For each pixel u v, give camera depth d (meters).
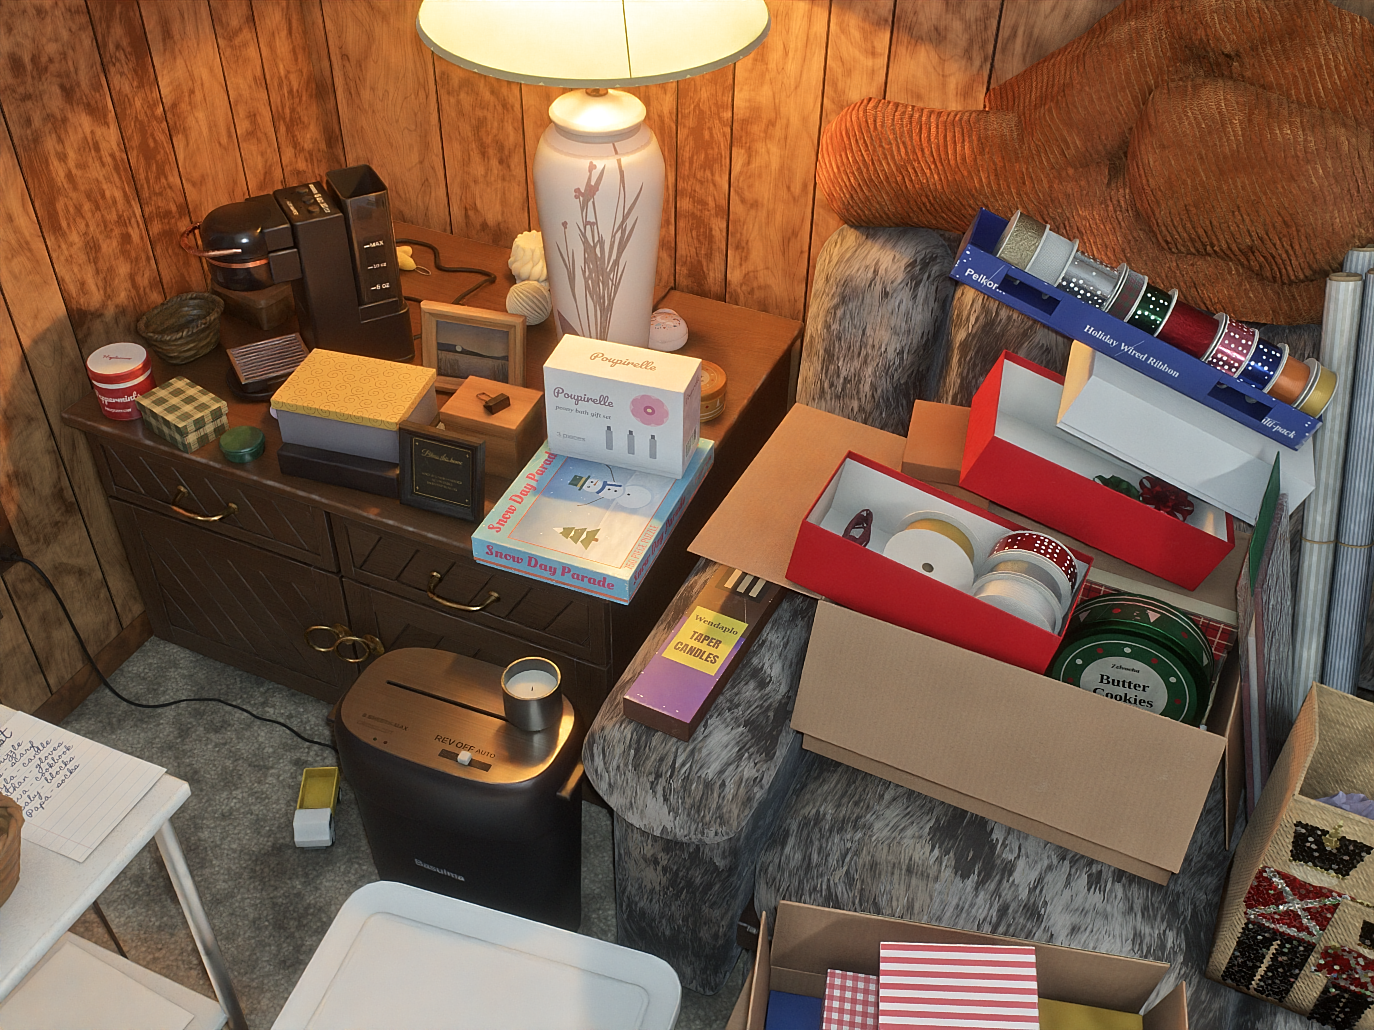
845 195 1.842
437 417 2.003
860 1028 1.377
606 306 2.005
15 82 1.883
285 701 2.369
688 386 1.812
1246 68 1.637
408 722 1.745
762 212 2.247
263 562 2.113
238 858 2.120
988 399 1.645
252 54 2.303
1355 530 1.658
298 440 1.941
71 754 1.438
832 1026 1.378
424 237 2.496
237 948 2.001
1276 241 1.615
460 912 1.697
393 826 1.811
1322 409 1.560
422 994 1.611
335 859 2.122
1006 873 1.629
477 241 2.489
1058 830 1.645
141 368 2.020
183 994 1.691
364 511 1.903
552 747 1.718
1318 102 1.612
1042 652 1.503
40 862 1.336
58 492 2.174
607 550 1.777
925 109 1.841
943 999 1.234
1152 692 1.570
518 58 1.633
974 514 1.620
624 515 1.832
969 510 1.619
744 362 2.202
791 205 2.217
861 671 1.601
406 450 1.867
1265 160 1.575
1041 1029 1.354
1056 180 1.751
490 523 1.814
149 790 1.404
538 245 2.305
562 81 1.627
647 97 2.208
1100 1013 1.366
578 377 1.829
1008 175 1.766
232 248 1.928
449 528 1.878
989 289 1.580
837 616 1.593
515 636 1.964
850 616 1.586
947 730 1.577
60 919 1.290
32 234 1.983
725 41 1.685
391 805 1.761
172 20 2.116
